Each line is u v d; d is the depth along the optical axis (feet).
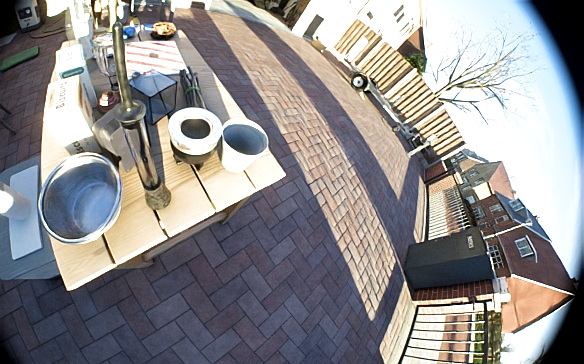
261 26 10.173
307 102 6.696
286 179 4.206
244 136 1.214
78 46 0.512
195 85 1.208
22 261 0.603
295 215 3.874
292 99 6.186
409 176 10.335
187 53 1.587
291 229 3.663
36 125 1.517
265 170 1.379
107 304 1.519
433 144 14.552
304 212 4.040
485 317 2.062
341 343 2.929
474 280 3.095
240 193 1.185
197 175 1.103
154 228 0.820
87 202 0.620
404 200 7.846
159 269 2.167
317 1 10.644
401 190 8.158
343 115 8.137
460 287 3.560
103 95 0.734
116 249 0.664
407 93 14.512
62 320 0.989
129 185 0.828
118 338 1.369
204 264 2.551
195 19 6.263
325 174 5.070
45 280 1.058
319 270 3.543
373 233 5.108
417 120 14.966
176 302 2.073
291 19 14.516
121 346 1.332
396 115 12.505
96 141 0.688
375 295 4.041
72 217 0.570
